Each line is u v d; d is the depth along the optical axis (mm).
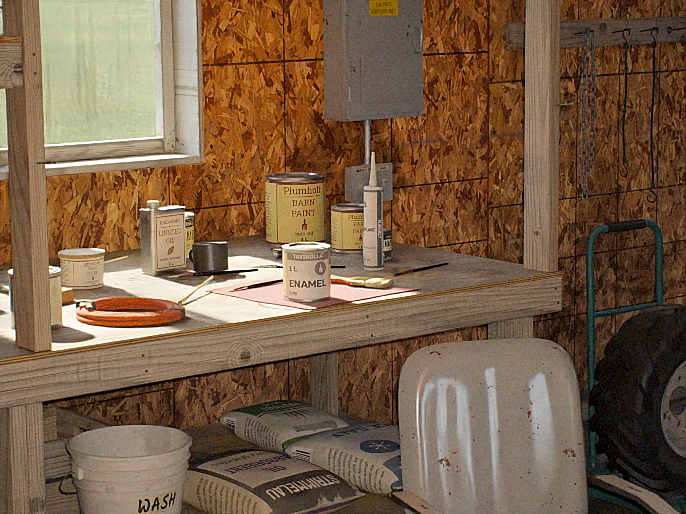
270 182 4814
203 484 4169
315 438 4518
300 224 4800
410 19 5205
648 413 5402
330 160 5227
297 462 4240
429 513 3689
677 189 6216
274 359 3860
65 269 4202
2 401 3452
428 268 4435
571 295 5943
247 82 5005
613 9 5904
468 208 5600
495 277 4314
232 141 4997
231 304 3989
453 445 3981
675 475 5505
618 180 6020
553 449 4037
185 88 4946
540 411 4036
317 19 5134
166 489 3833
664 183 6169
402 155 5400
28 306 3497
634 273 6128
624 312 5767
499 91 5622
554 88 4308
